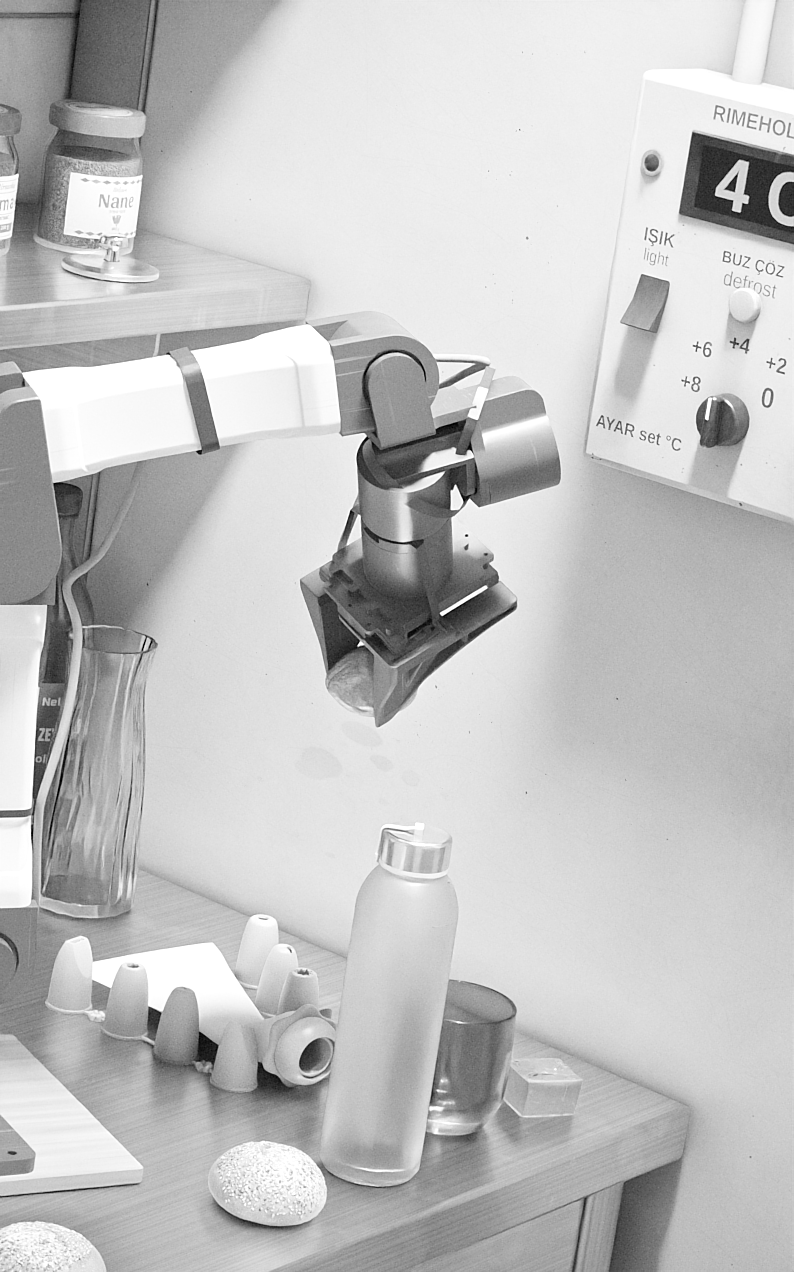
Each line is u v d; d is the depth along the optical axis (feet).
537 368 8.430
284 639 9.011
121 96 9.119
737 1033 8.322
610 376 8.024
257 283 8.646
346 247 8.733
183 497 9.157
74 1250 7.020
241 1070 8.104
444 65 8.484
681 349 7.900
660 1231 8.529
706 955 8.347
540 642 8.526
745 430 7.815
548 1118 8.217
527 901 8.647
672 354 7.916
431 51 8.502
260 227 8.890
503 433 7.505
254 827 9.152
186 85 8.978
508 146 8.401
